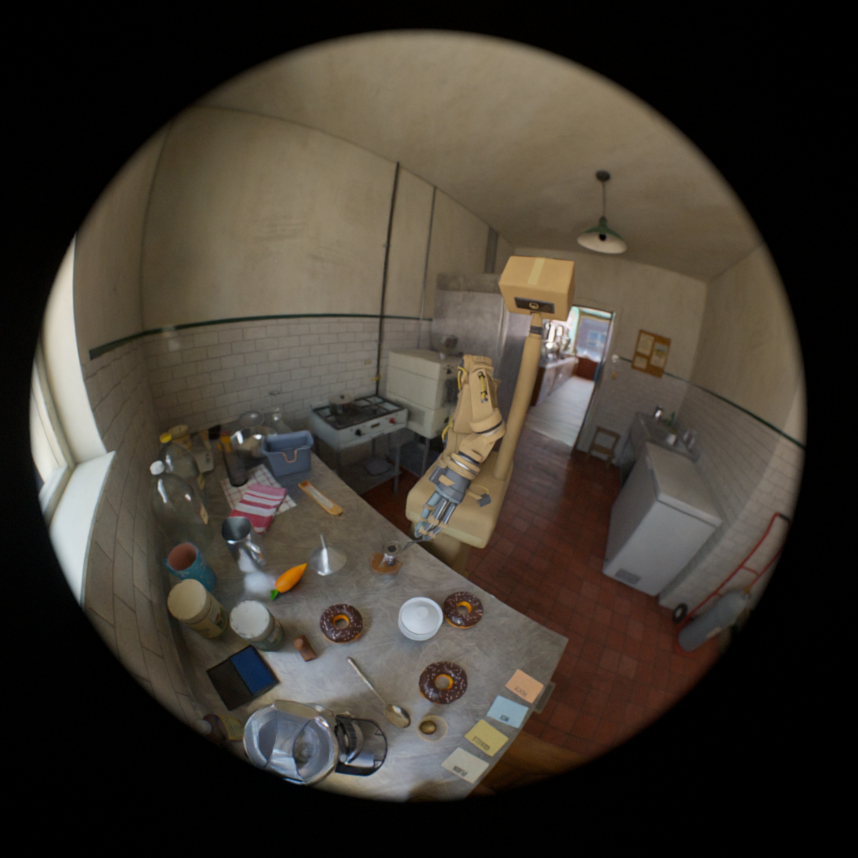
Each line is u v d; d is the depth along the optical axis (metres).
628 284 2.261
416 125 0.865
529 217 2.010
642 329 2.312
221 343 1.097
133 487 0.403
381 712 0.258
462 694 0.288
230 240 0.895
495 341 1.972
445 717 0.253
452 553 0.779
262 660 0.297
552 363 5.182
